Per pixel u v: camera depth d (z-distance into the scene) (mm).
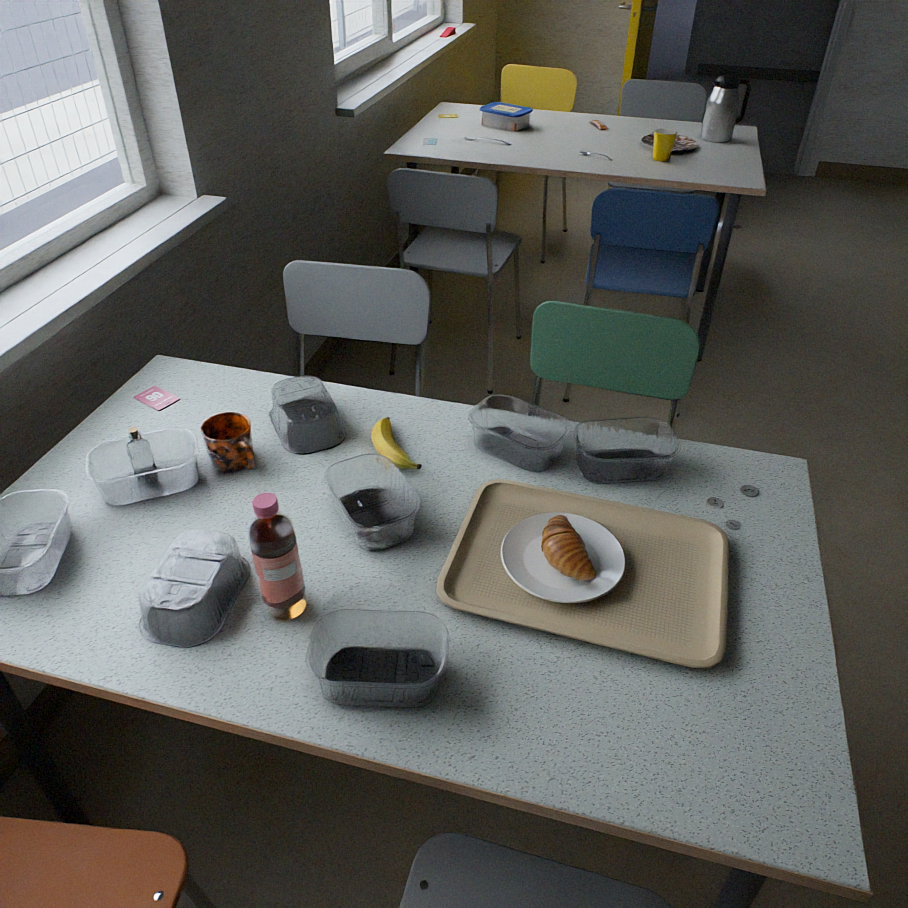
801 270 3857
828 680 1066
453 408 1581
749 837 894
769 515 1332
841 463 2630
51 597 1172
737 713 1023
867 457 2658
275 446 1475
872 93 4641
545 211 3758
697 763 966
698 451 1473
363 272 1944
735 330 3363
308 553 1250
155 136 1974
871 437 2750
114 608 1156
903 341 3299
